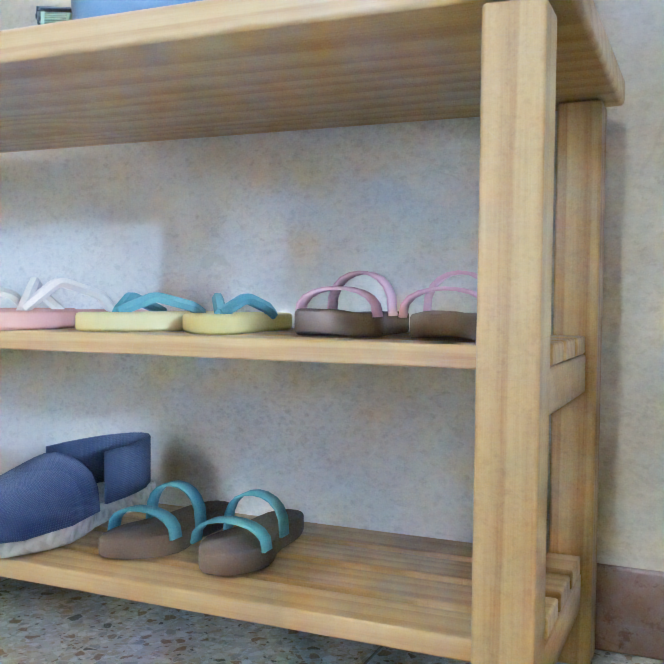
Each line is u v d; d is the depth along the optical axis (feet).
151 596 1.920
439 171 2.483
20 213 3.113
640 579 2.260
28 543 2.115
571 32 1.631
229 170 2.761
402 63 1.857
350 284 2.603
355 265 2.595
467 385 2.466
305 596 1.855
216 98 2.202
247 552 1.990
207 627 2.439
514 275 1.457
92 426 3.007
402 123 2.524
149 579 1.954
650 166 2.254
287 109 2.319
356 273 2.040
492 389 1.477
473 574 1.501
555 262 2.202
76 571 2.008
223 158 2.769
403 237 2.532
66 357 3.046
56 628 2.418
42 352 3.089
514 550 1.469
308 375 2.667
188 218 2.828
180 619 2.498
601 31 1.754
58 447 2.541
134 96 2.191
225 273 2.777
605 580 2.295
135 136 2.732
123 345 1.933
